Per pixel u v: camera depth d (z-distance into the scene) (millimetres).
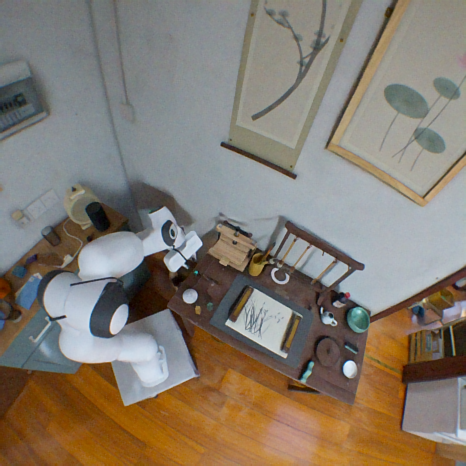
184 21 438
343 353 934
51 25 376
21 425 836
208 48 492
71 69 554
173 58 551
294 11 339
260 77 514
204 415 1244
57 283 315
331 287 975
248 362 1516
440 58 273
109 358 443
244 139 710
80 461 862
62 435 911
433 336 1750
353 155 559
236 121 665
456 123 349
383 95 403
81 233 924
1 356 545
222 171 878
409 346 1877
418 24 246
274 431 1267
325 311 1005
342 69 409
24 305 659
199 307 857
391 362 1738
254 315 948
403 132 443
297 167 706
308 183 735
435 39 250
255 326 920
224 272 1040
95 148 910
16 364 630
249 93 567
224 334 874
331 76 434
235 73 532
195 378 1370
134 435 1061
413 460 1223
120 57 593
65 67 528
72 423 976
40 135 605
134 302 1560
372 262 854
